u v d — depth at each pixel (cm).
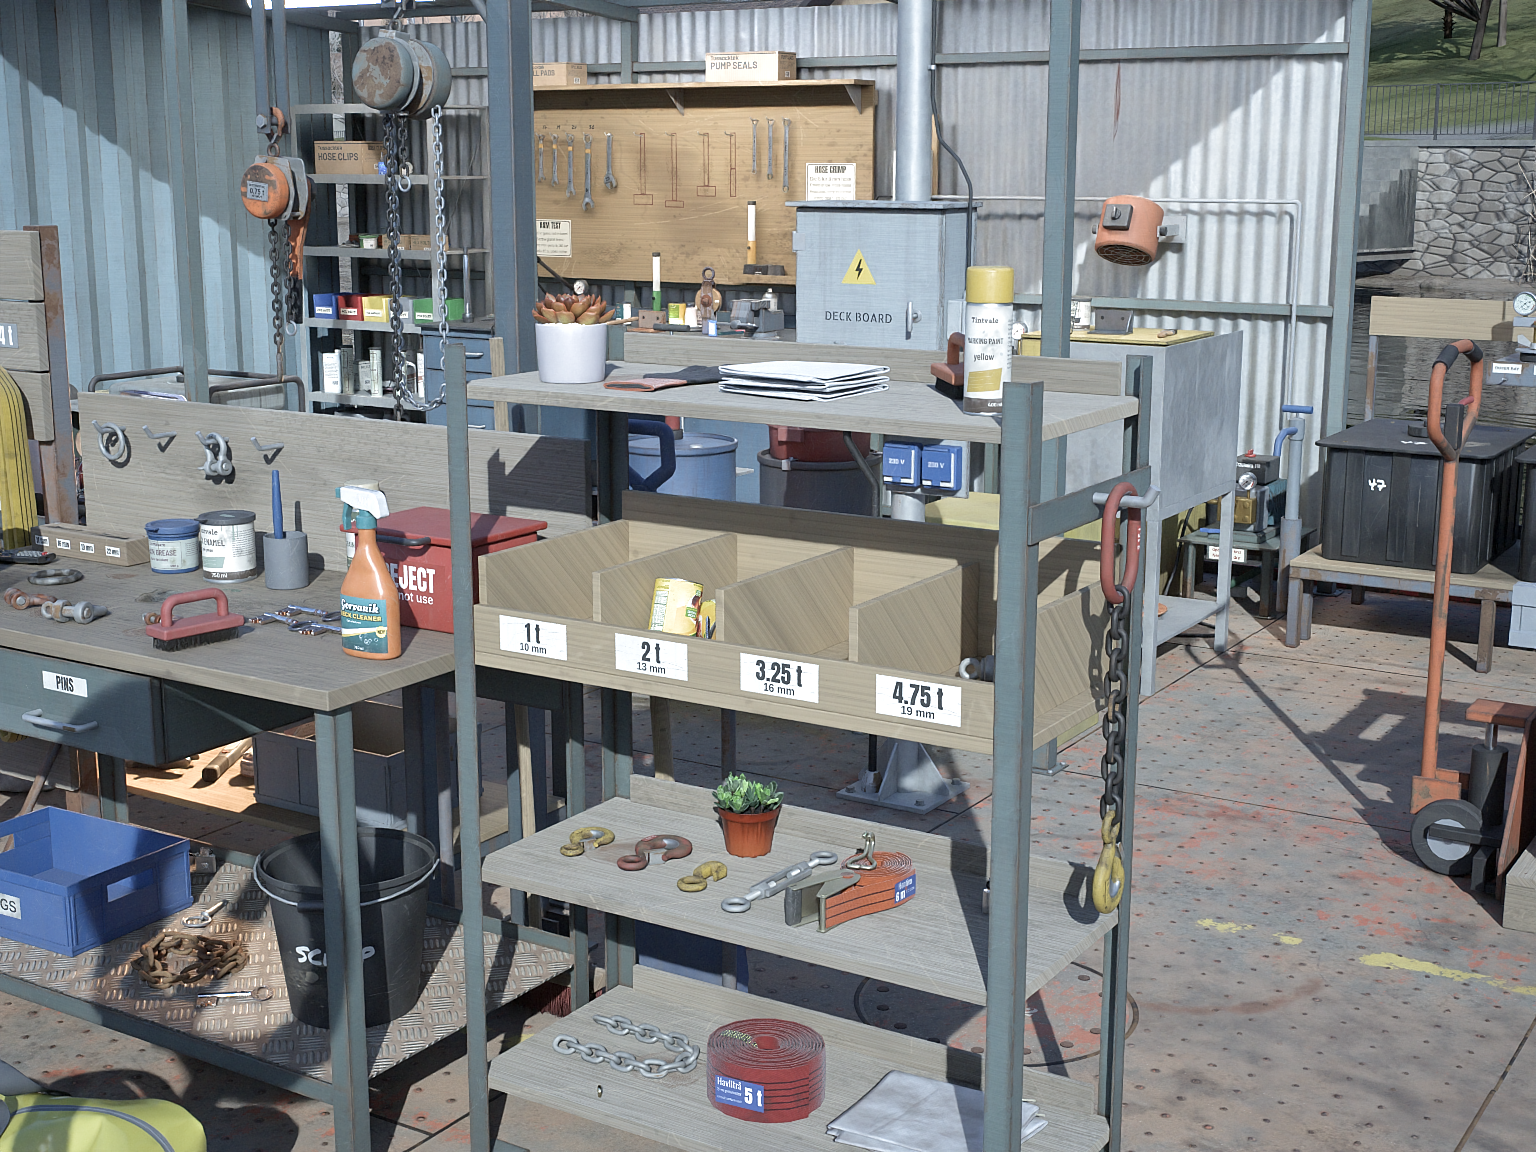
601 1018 342.0
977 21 794.7
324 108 925.4
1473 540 644.5
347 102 973.8
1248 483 715.5
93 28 856.3
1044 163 790.1
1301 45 724.2
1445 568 455.1
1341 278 730.6
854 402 281.3
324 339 988.9
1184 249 765.6
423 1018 338.3
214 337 931.8
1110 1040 309.6
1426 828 461.4
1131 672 293.3
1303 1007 390.4
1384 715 593.1
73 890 361.6
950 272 467.2
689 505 332.8
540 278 930.0
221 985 351.6
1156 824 496.6
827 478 580.7
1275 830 491.6
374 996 333.1
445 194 959.4
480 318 911.8
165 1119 276.9
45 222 847.0
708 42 863.8
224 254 928.4
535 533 339.6
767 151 847.5
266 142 942.7
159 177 893.7
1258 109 742.2
